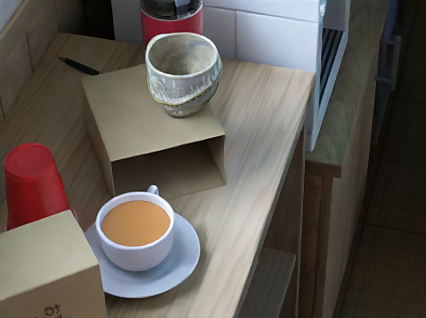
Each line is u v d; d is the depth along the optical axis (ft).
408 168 8.503
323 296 6.384
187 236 4.417
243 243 4.462
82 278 3.762
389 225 8.074
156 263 4.249
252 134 4.935
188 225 4.457
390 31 8.681
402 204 8.225
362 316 7.468
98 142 4.643
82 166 4.810
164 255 4.247
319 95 5.761
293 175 5.627
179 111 4.545
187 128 4.533
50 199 4.322
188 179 4.731
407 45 9.630
